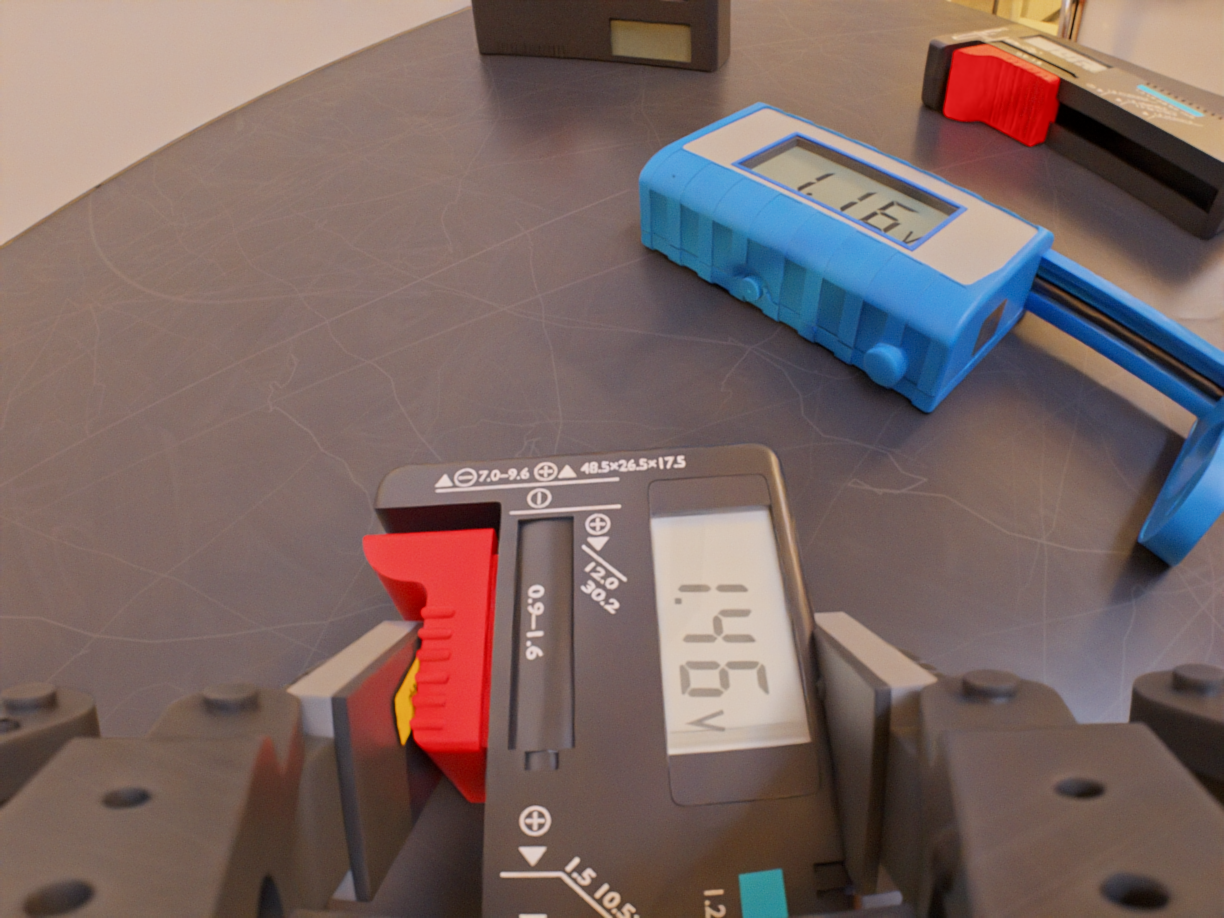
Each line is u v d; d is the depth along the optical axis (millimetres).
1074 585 116
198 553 132
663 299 170
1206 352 124
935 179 156
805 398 148
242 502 140
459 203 205
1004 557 121
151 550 133
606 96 247
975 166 207
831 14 304
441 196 209
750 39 281
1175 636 107
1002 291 134
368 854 66
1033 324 159
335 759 65
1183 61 801
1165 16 769
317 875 57
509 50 281
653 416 147
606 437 144
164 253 206
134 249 211
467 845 97
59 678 115
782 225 148
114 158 251
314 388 159
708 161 162
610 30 259
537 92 254
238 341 173
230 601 125
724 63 263
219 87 270
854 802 69
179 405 160
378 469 143
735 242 157
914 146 215
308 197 217
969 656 110
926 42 281
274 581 127
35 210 235
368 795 68
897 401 146
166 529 136
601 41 264
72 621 123
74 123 231
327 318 175
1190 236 183
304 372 163
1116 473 130
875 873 65
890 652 76
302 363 165
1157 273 171
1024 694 56
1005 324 150
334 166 229
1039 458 134
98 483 146
